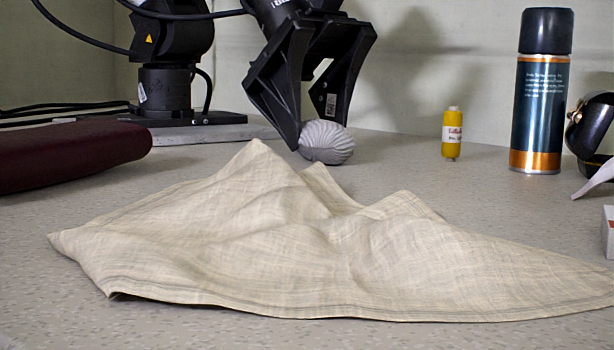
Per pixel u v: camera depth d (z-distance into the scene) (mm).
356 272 335
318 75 1023
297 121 653
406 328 274
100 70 1377
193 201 430
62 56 1315
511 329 276
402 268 321
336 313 279
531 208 491
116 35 1383
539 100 616
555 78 612
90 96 1370
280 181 436
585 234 424
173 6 776
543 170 626
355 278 327
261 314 284
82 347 249
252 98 676
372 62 952
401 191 445
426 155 723
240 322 275
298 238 357
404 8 906
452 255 315
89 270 310
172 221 419
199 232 394
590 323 284
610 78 737
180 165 624
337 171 616
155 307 288
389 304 295
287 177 441
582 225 446
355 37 681
